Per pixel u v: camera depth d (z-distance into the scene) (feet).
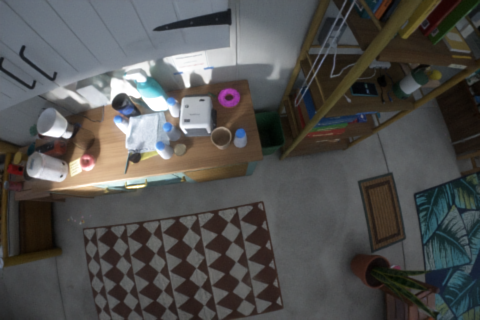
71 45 1.204
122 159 2.858
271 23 2.106
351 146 4.688
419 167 4.962
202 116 2.531
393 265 4.213
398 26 0.980
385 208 4.675
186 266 4.384
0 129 2.734
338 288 4.230
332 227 4.607
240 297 4.210
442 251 4.307
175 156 2.869
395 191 4.779
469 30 1.890
